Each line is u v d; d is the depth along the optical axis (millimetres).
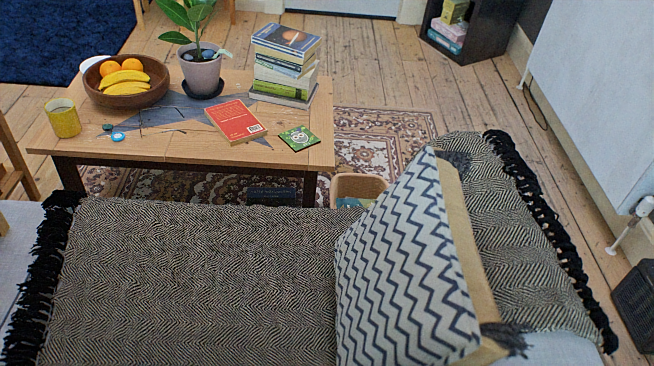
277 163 1445
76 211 1219
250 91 1663
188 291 1057
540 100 2574
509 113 2514
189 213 1219
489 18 2681
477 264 773
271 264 1129
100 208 1205
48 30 2687
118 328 972
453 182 900
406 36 3070
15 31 2648
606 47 1897
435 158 916
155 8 3059
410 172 937
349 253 992
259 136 1523
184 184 1920
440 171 901
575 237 1899
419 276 773
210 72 1591
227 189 1920
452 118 2435
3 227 1135
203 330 990
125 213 1198
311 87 1674
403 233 850
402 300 780
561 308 796
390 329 782
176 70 1774
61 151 1408
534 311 794
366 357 825
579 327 798
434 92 2602
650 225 1743
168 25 2906
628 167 1732
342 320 926
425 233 817
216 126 1531
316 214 1251
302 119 1617
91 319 984
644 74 1678
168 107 1602
